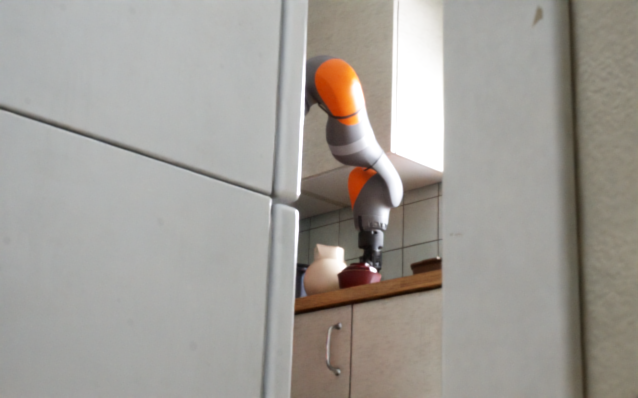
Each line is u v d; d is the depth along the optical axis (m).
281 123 1.756
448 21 0.563
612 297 0.472
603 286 0.477
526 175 0.503
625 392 0.457
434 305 2.835
